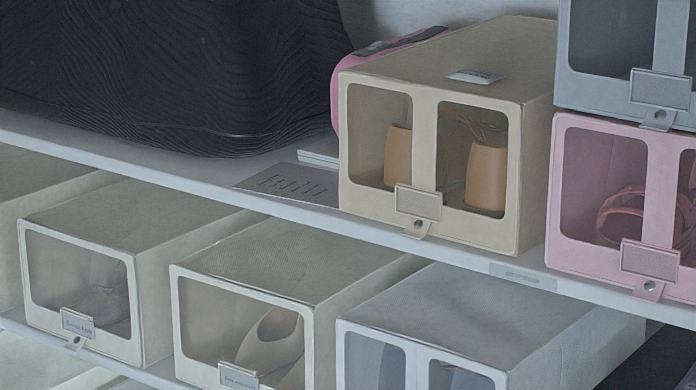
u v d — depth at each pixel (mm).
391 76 1344
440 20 1758
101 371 2033
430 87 1301
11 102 1738
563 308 1483
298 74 1581
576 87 1205
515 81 1334
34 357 2063
